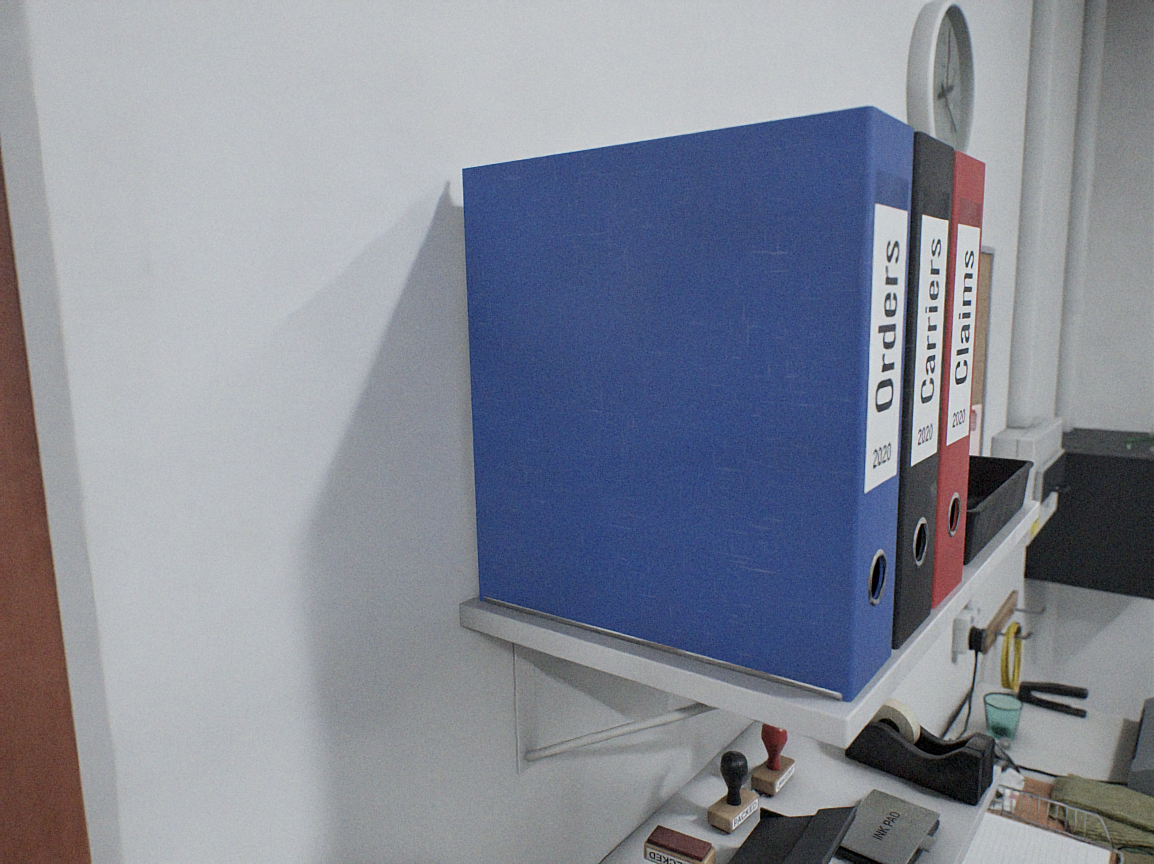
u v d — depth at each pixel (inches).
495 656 26.12
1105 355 121.47
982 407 75.30
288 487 19.73
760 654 19.24
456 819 25.32
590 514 21.71
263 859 20.04
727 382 18.77
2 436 14.31
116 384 16.46
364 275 20.96
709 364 18.98
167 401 17.29
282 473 19.57
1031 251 83.20
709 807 35.05
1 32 14.47
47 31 15.01
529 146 25.40
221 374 18.17
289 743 20.35
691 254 18.87
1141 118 114.99
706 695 19.50
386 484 22.08
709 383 19.05
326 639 20.96
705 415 19.23
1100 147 118.35
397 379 22.08
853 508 17.42
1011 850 51.87
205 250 17.66
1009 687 85.92
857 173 16.40
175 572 17.73
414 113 21.79
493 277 22.60
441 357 23.26
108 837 17.07
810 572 18.20
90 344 16.02
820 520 17.89
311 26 19.20
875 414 17.79
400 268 21.85
